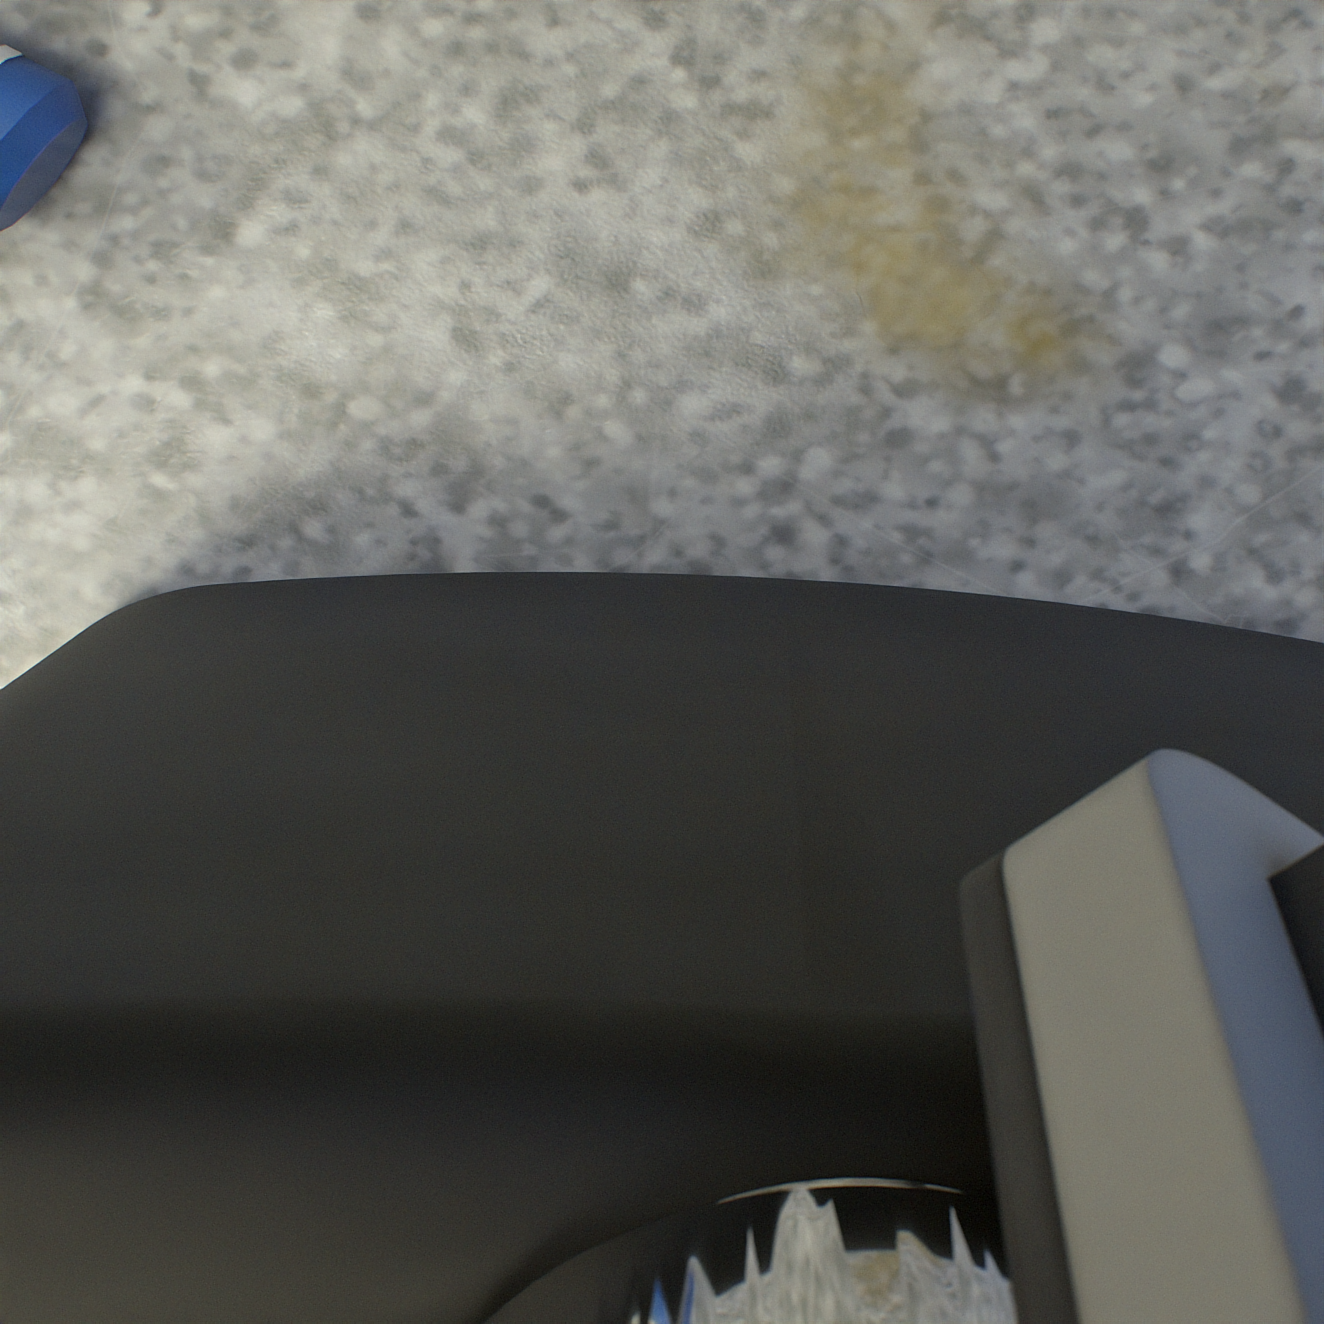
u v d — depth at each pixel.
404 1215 0.082
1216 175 0.185
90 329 0.188
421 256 0.186
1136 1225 0.058
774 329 0.187
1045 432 0.189
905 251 0.186
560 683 0.145
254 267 0.187
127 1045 0.086
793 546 0.191
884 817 0.116
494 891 0.101
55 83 0.175
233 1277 0.082
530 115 0.184
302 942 0.094
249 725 0.134
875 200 0.185
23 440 0.190
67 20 0.183
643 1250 0.077
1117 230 0.186
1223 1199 0.056
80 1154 0.083
